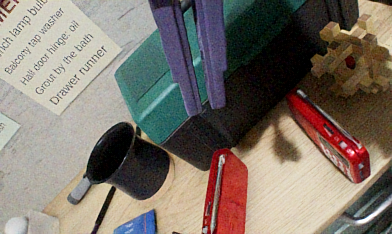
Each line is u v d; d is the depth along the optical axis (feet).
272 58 1.024
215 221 0.801
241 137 1.206
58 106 1.673
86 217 1.616
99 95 1.777
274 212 0.934
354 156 0.669
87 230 1.532
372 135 0.870
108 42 1.603
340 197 0.824
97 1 1.454
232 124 1.122
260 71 1.030
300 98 0.878
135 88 1.040
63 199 1.936
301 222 0.856
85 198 1.750
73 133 1.840
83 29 1.493
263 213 0.957
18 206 1.945
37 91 1.557
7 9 1.244
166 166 1.305
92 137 1.929
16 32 1.328
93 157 1.293
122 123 1.286
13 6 1.251
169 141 0.990
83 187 1.717
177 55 0.432
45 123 1.703
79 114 1.784
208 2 0.372
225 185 0.897
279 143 1.090
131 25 1.620
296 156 1.009
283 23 0.907
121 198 1.512
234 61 0.943
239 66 0.969
